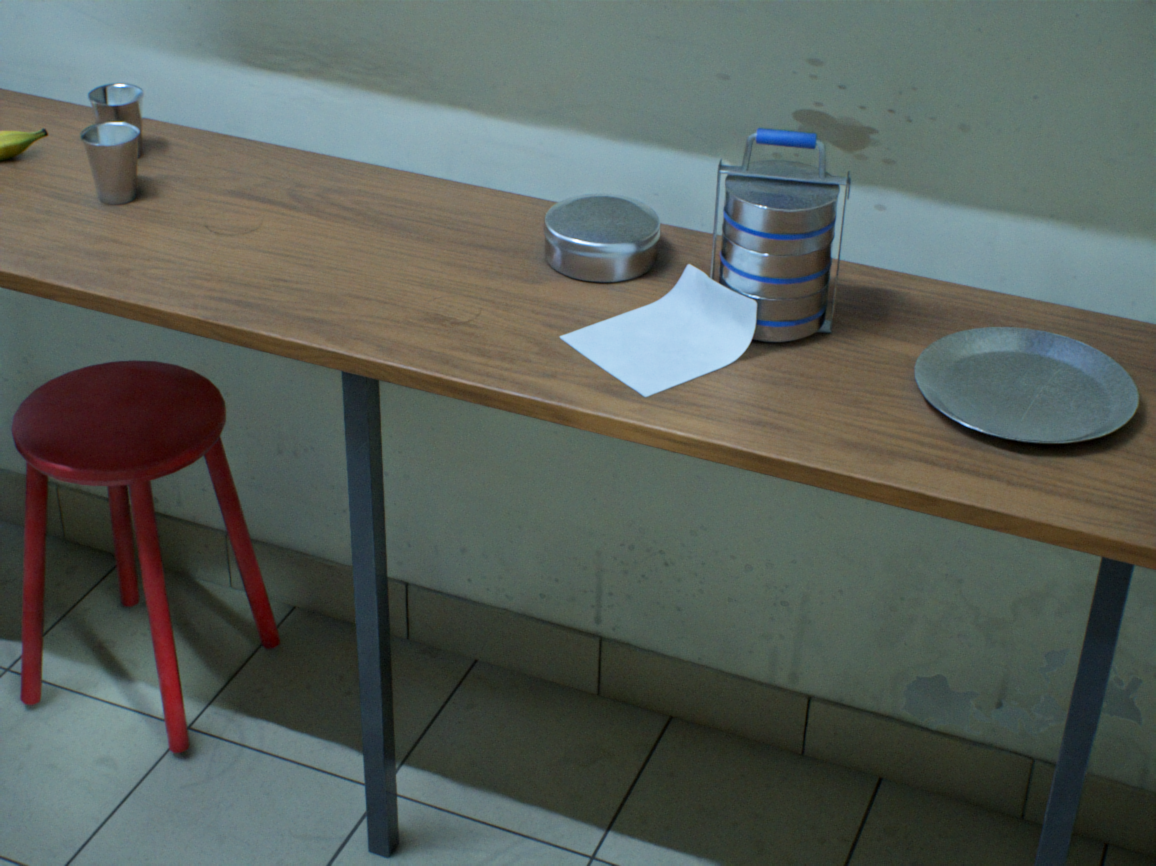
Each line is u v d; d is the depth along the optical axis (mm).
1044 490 1738
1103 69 1913
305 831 2394
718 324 1959
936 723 2427
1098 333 1989
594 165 2206
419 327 1968
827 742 2504
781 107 2074
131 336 2643
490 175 2270
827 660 2446
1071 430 1823
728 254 1924
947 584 2310
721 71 2081
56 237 2123
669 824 2418
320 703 2600
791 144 1874
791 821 2428
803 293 1917
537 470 2476
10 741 2522
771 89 2068
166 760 2498
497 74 2195
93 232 2135
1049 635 2289
